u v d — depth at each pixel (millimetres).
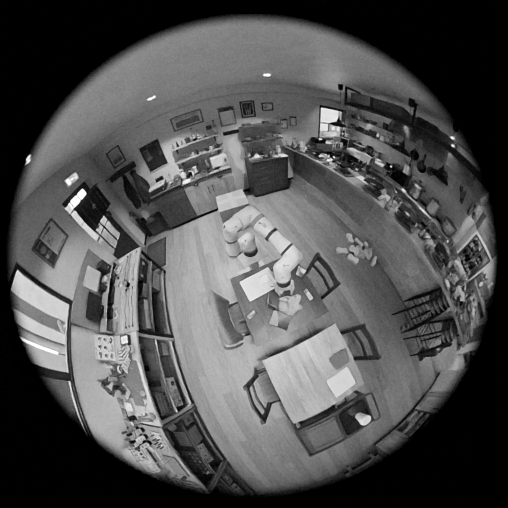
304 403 654
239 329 1310
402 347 1065
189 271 2291
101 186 1495
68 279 711
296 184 3350
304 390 722
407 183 1716
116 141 1251
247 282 1291
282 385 776
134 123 1156
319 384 727
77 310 702
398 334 1202
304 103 1826
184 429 648
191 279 2202
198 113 1593
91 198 1206
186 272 2287
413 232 1007
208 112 1645
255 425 929
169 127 1597
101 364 687
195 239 2678
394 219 1149
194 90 1073
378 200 1345
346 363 765
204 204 2798
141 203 2476
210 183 2483
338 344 879
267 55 350
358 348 1302
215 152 2359
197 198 2623
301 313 1079
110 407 386
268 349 1528
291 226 2555
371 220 1794
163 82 471
